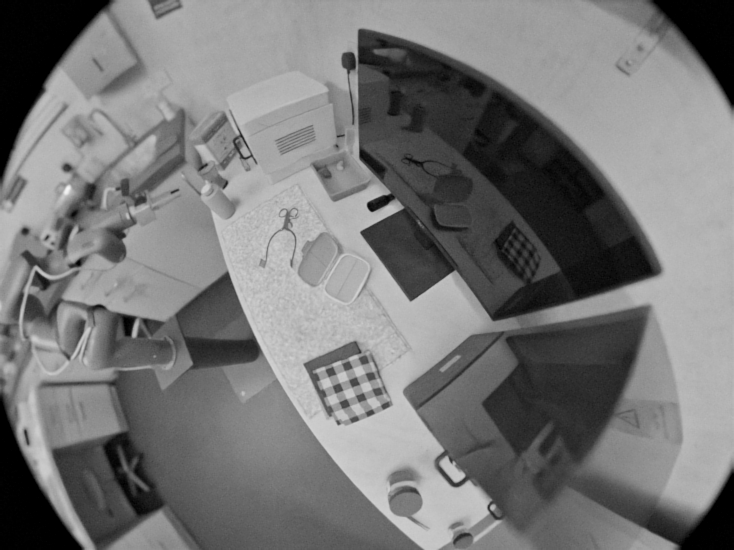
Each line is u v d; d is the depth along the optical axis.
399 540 0.791
